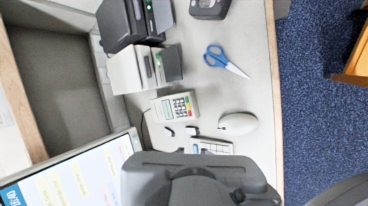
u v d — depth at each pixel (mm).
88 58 579
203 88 359
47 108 459
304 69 745
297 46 742
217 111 348
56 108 480
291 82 798
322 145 766
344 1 593
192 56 358
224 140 355
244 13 259
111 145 409
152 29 352
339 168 737
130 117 665
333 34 641
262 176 146
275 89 256
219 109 343
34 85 435
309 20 685
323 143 761
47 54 466
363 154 663
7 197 236
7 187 238
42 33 456
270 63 252
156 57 359
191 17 333
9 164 1247
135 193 132
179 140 468
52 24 438
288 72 797
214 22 300
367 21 462
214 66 319
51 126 465
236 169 164
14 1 313
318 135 769
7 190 237
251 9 250
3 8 326
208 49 325
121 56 341
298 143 843
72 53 530
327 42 661
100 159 378
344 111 677
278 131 268
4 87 274
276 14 691
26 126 298
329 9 630
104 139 397
